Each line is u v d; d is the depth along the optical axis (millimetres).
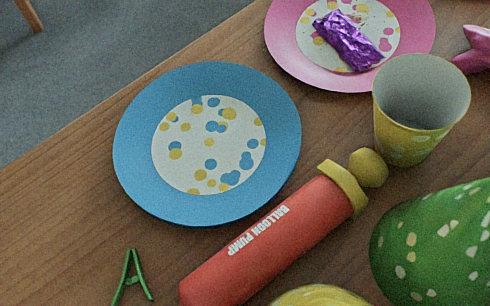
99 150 492
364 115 481
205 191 449
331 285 371
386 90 431
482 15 526
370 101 488
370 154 413
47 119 1561
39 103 1595
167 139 479
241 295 377
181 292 376
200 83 501
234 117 484
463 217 302
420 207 354
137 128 480
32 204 470
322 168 412
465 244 313
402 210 387
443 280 344
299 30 539
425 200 355
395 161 443
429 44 500
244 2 1720
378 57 507
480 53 463
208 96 499
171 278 423
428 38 505
